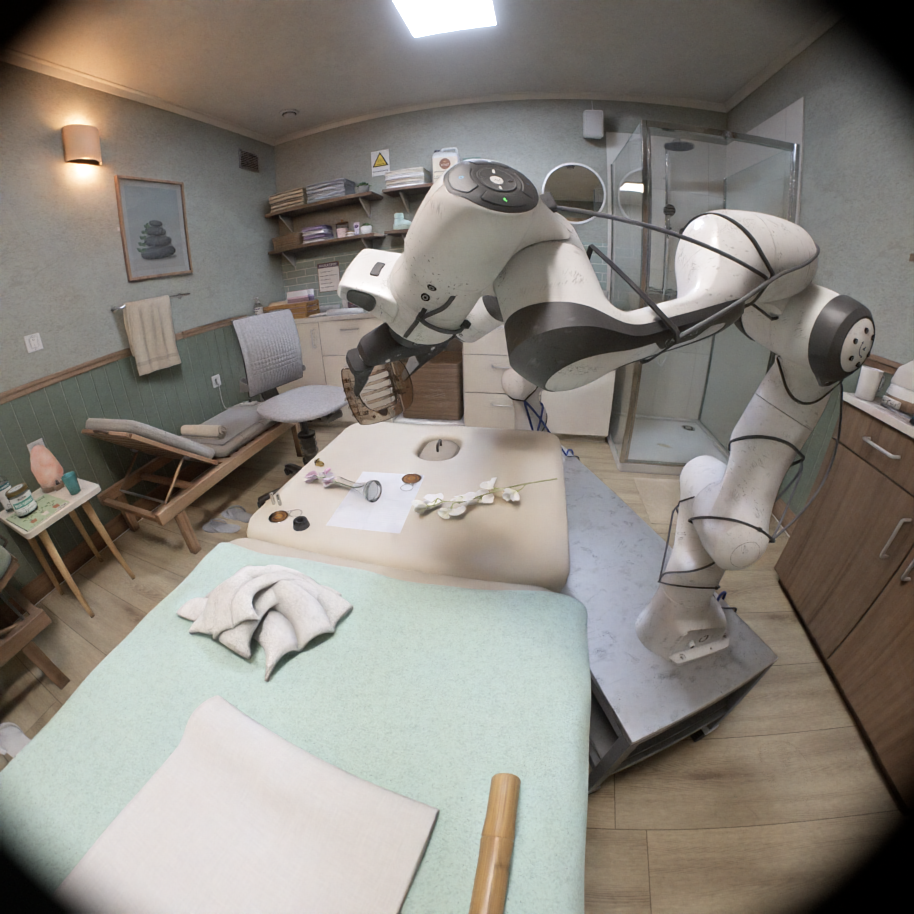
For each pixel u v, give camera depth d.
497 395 2.449
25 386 1.096
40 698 0.764
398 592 0.601
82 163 1.112
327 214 2.655
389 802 0.285
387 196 2.503
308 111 2.010
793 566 1.036
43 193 0.988
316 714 0.398
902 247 0.700
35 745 0.271
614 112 1.853
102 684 0.380
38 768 0.248
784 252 0.270
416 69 1.618
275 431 2.178
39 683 0.811
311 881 0.214
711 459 0.580
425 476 0.956
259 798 0.281
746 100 1.376
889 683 0.514
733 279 0.275
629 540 0.967
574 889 0.211
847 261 0.974
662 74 1.428
